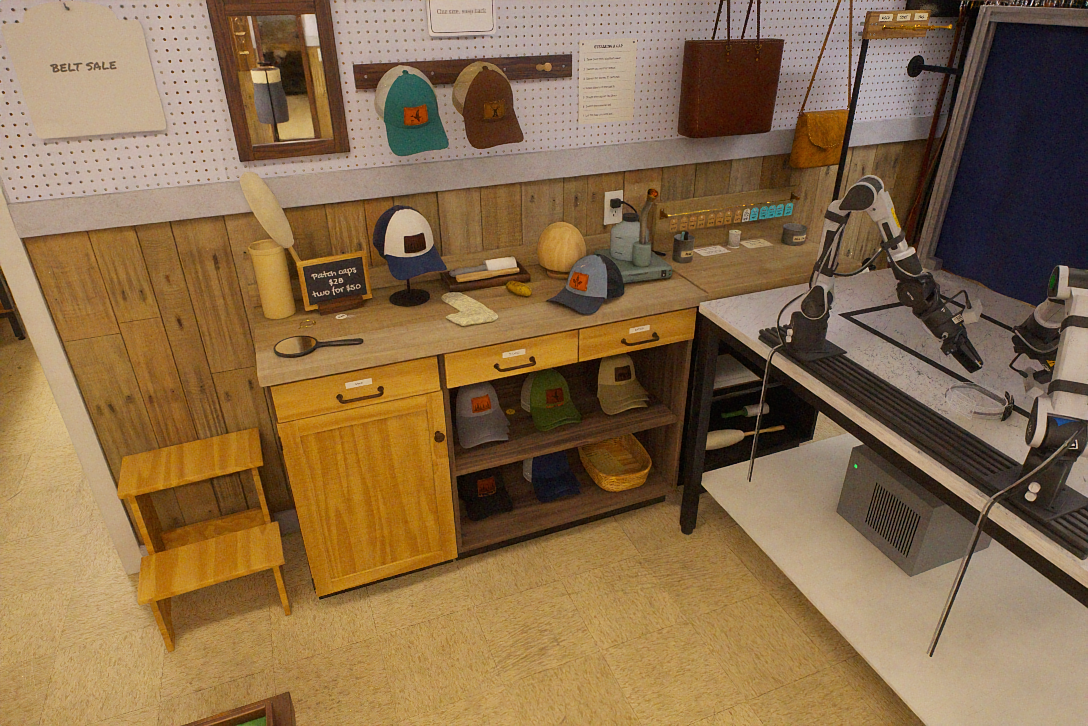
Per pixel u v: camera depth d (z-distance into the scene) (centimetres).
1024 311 204.1
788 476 243.0
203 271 202.6
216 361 215.9
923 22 230.1
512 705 192.6
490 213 227.7
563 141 225.8
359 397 185.8
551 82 215.7
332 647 209.7
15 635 213.9
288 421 185.2
